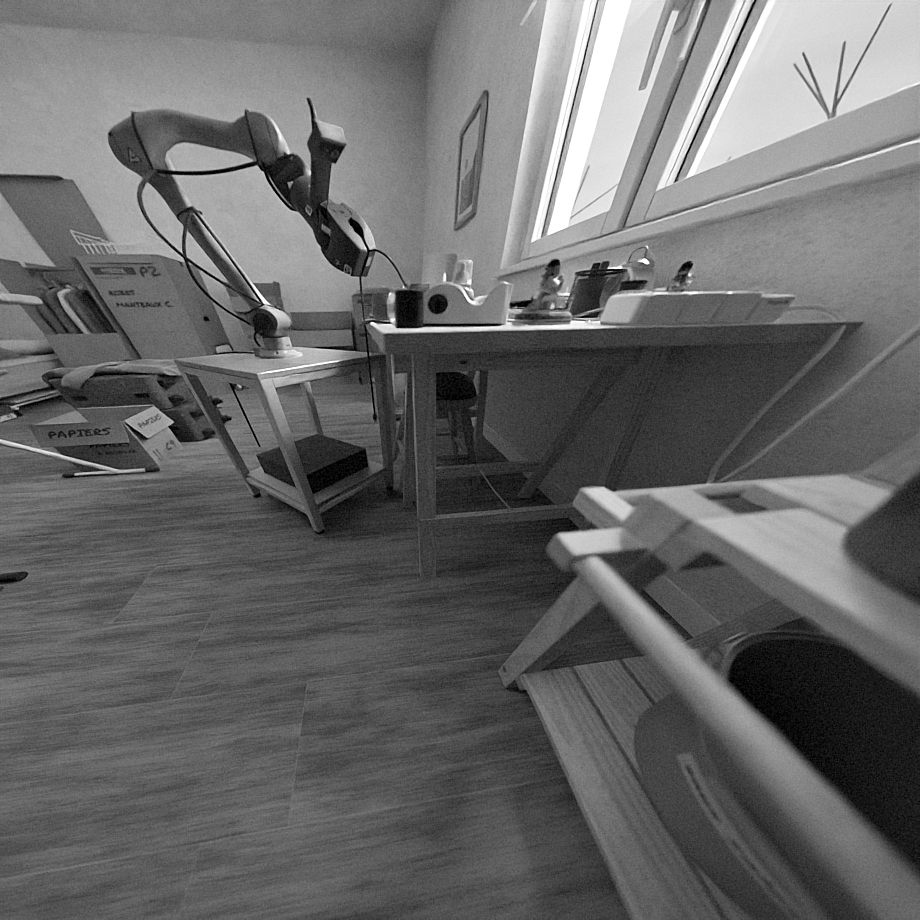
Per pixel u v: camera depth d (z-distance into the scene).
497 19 1.046
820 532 0.166
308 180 0.513
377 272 2.542
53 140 1.852
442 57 1.576
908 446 0.201
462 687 0.541
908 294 0.335
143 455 1.302
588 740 0.385
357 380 2.852
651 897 0.282
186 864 0.371
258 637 0.631
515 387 1.237
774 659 0.320
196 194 2.089
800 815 0.103
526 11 0.814
